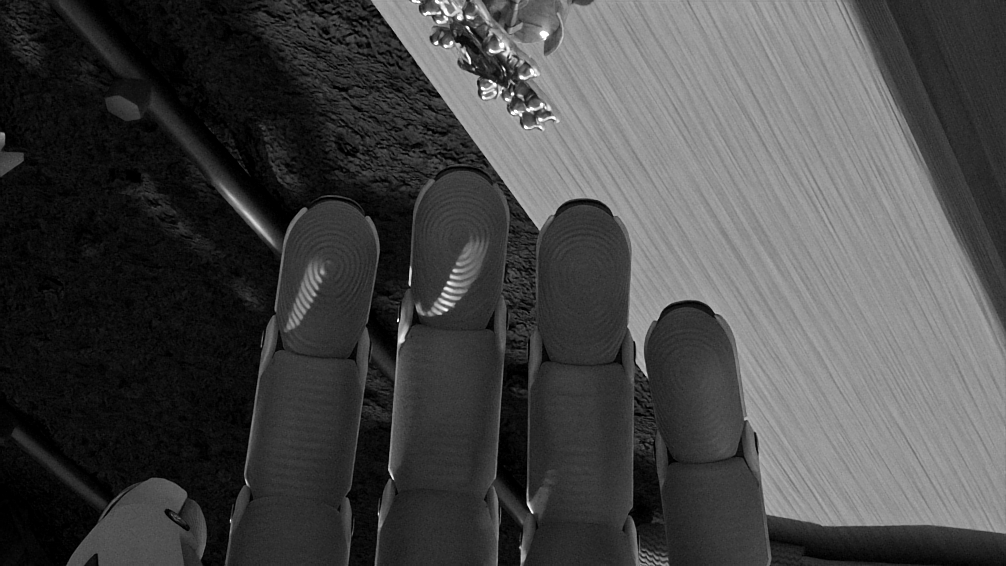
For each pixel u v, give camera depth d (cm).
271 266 59.9
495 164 39.7
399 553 21.6
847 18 32.2
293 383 22.0
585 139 37.8
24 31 52.7
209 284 64.2
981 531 47.1
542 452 21.9
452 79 37.5
